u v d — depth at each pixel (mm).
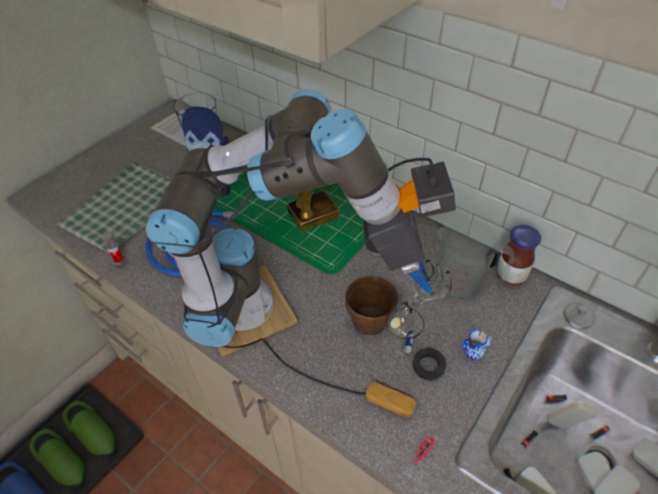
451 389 1026
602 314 1141
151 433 1890
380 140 1281
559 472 1077
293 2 762
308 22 768
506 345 1093
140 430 1867
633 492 1015
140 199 1402
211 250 825
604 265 1102
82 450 1841
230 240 1001
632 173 942
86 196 1420
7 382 1718
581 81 899
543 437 1128
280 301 1155
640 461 1079
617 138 920
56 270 1689
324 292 1191
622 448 1109
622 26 815
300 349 1090
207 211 781
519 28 917
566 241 1125
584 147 969
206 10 887
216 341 931
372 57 1144
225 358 1076
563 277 1192
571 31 867
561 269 1181
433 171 643
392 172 1326
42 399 1874
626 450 1106
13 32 1265
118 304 1529
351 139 583
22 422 1831
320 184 638
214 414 1683
